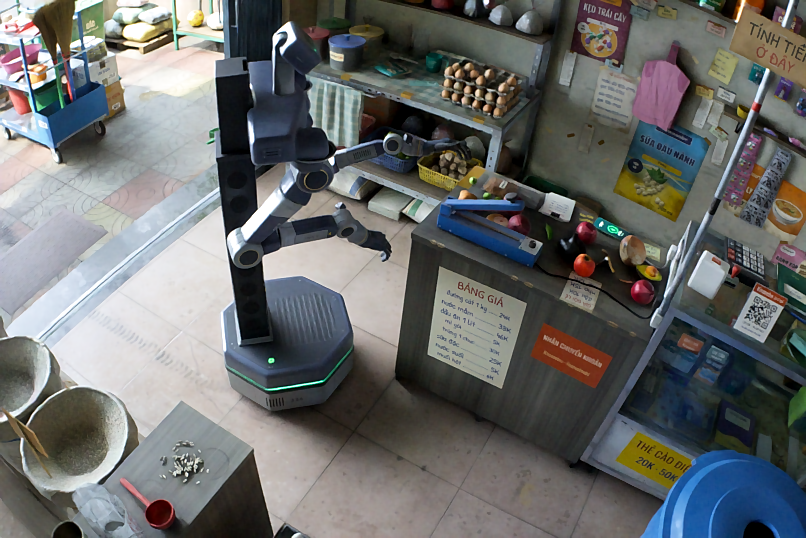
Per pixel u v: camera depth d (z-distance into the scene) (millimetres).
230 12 2462
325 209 3099
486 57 2702
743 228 2541
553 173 2957
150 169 3264
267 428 2197
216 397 2263
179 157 3363
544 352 1865
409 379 2330
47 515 1540
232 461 1278
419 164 2764
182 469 1245
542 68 2587
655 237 2867
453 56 2637
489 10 2516
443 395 2285
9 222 2876
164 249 2799
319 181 1490
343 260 2844
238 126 1503
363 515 2004
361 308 2647
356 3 2825
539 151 2914
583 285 1741
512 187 1995
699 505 1293
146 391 2243
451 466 2165
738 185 2414
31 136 3190
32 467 1213
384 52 2763
